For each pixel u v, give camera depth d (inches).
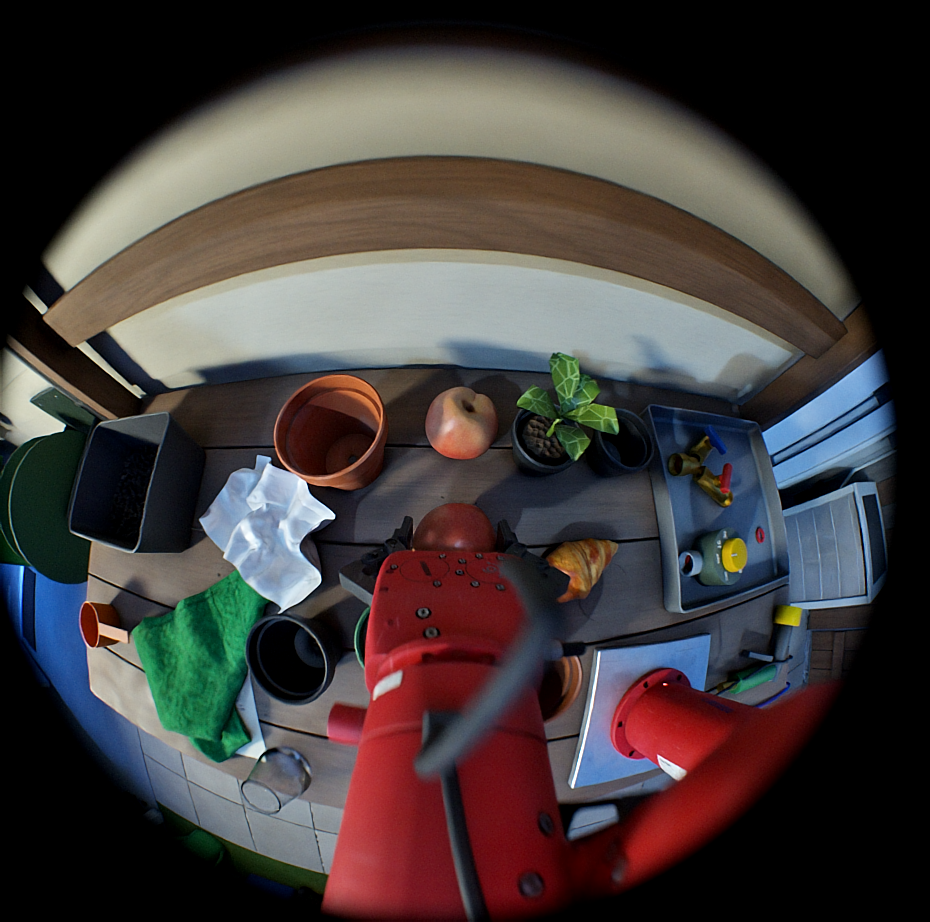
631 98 3.04
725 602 11.49
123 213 4.56
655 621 11.50
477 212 6.83
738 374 13.72
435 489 13.74
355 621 11.75
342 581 7.91
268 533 12.51
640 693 9.53
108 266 5.34
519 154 5.79
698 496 13.51
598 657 10.65
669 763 5.64
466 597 6.10
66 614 34.88
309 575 11.97
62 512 13.47
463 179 5.81
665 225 5.89
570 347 14.44
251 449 14.38
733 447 14.64
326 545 12.83
